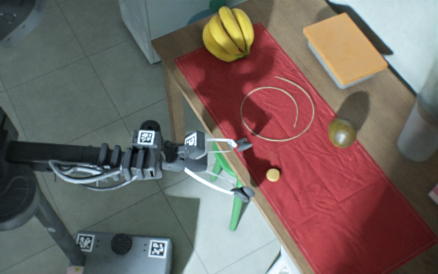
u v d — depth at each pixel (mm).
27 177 980
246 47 1447
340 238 1193
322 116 1370
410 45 1370
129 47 2463
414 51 1366
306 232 1201
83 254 1736
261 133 1343
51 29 2524
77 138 2199
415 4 1289
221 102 1394
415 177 1276
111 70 2391
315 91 1413
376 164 1294
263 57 1476
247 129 1349
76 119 2250
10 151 1009
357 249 1180
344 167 1290
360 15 1508
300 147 1320
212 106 1387
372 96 1405
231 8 1578
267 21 1550
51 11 2588
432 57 1315
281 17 1558
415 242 1188
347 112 1378
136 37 2421
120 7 2455
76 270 1740
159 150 1042
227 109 1382
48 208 1367
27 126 2231
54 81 2358
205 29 1489
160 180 2094
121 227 1990
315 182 1268
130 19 2370
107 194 2062
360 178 1274
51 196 2058
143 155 1003
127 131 2217
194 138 1101
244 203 2041
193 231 1981
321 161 1299
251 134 1341
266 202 1242
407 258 1169
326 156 1307
